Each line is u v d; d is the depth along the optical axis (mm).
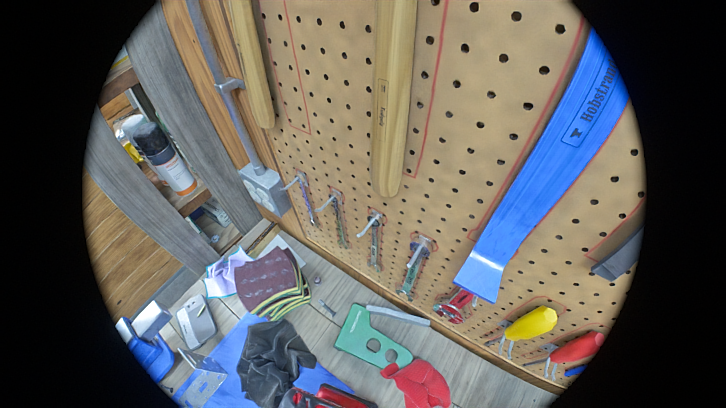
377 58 150
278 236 767
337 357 550
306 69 248
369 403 462
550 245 212
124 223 1153
